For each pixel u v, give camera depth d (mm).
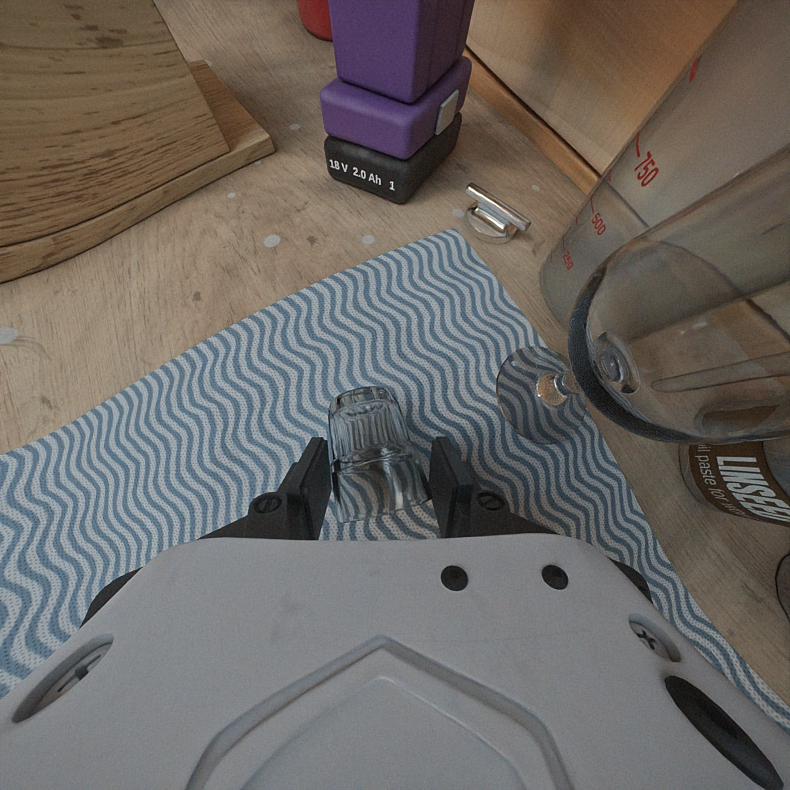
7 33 116
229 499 140
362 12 108
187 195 188
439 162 196
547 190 208
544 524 146
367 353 161
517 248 189
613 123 173
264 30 245
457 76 144
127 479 138
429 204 194
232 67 230
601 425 162
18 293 162
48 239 157
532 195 205
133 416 146
